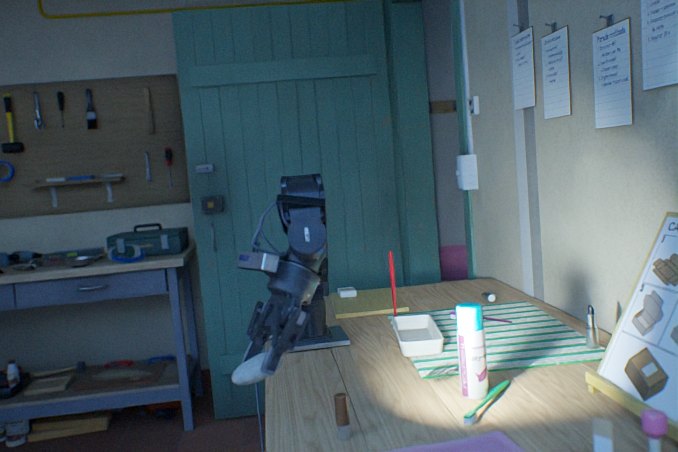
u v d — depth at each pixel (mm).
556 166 1607
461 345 1087
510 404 1059
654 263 1065
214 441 3084
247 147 3221
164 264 3094
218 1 3641
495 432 946
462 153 2315
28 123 3559
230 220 3242
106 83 3591
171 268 3157
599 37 1341
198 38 3148
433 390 1155
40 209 3606
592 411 1004
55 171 3598
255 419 3315
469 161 2205
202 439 3119
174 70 3644
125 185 3650
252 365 978
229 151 3212
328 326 1612
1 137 3549
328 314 1807
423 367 1268
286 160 3250
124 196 3655
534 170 1741
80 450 3113
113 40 3591
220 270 3257
